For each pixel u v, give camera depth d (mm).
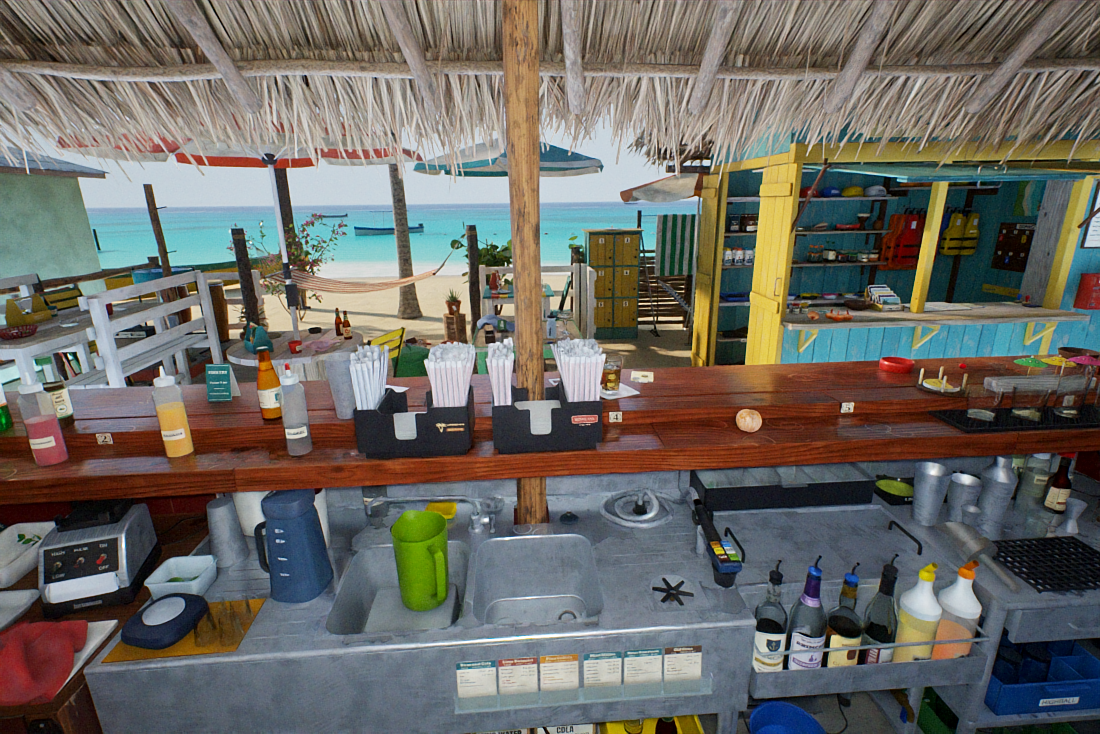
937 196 3688
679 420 1568
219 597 1376
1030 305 4089
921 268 3849
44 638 1190
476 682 1251
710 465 1400
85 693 1176
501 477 1364
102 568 1320
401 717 1269
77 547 1314
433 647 1219
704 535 1474
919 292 3876
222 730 1240
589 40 2034
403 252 8183
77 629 1227
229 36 2022
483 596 1582
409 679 1240
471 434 1393
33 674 1133
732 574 1301
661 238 7095
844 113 2374
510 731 1491
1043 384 1658
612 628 1252
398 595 1542
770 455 1405
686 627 1259
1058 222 3972
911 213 5135
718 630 1268
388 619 1454
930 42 2152
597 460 1371
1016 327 4010
